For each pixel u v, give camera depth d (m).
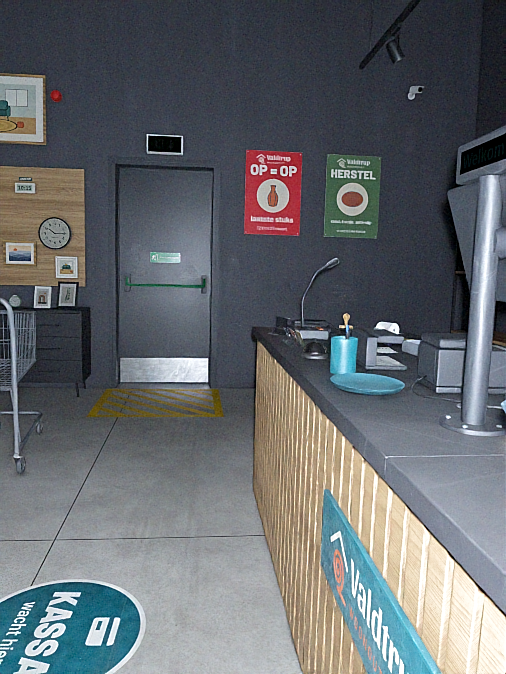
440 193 5.310
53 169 4.882
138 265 5.293
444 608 0.633
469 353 0.925
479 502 0.626
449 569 0.626
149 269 5.309
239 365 5.322
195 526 2.442
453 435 0.889
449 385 1.187
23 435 3.677
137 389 5.179
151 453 3.396
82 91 4.842
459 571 0.595
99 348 5.157
